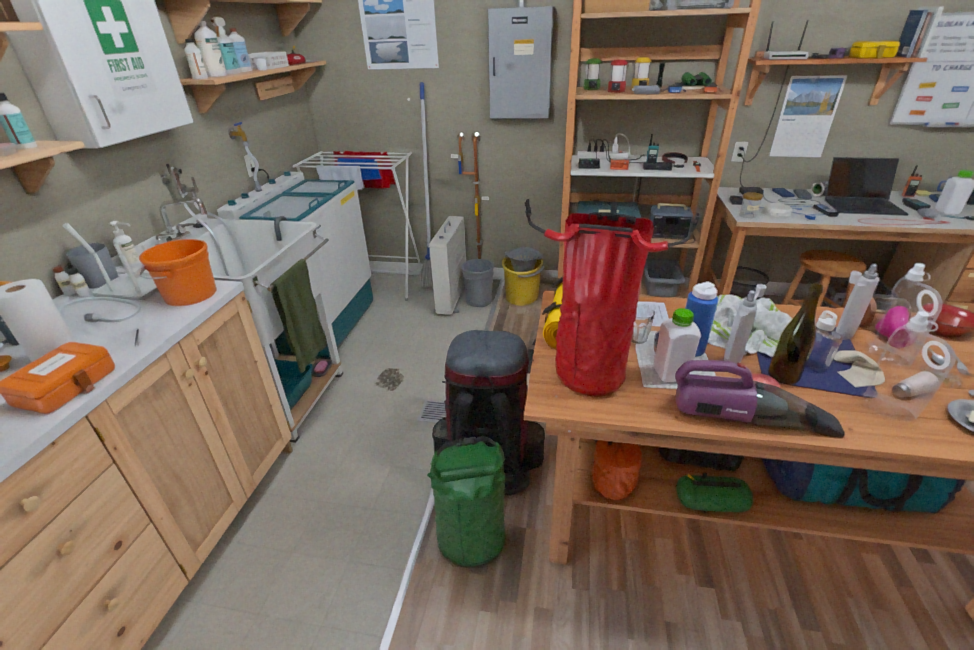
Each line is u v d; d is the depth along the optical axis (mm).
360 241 3127
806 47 2612
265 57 2548
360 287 3177
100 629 1325
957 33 2464
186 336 1550
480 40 2870
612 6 2334
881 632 1532
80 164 1786
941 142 2730
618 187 3174
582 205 3077
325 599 1670
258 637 1572
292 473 2143
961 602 1602
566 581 1699
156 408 1465
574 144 3082
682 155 2896
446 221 3288
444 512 1635
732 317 1591
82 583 1264
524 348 1870
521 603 1640
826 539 1805
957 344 1534
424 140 3165
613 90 2568
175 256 1706
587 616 1598
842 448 1189
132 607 1422
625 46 2757
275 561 1793
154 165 2098
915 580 1667
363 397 2565
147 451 1444
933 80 2581
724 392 1232
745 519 1600
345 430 2360
